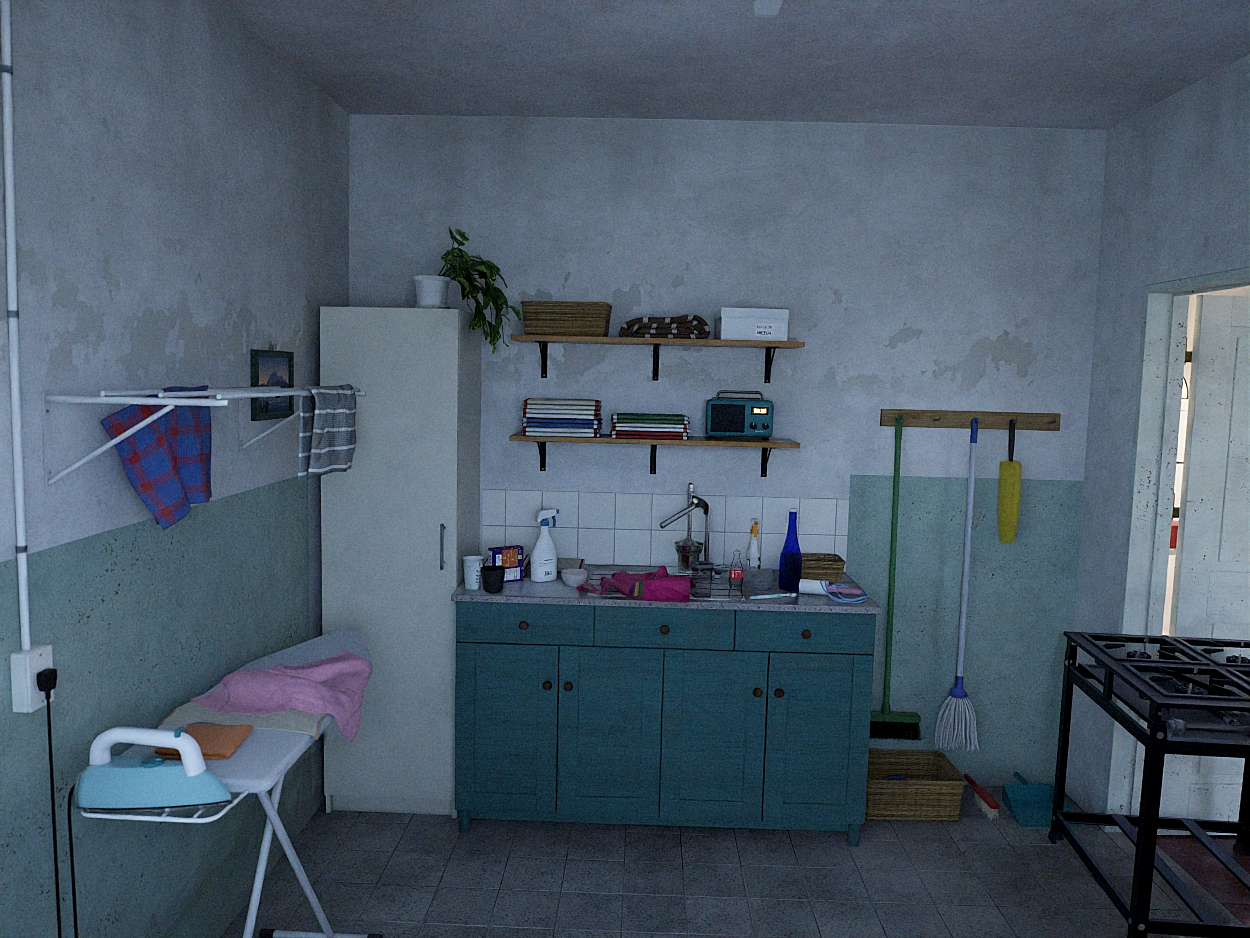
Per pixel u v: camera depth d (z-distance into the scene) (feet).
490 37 8.928
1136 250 10.761
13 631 5.651
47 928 6.025
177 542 7.676
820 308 11.823
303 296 10.378
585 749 10.559
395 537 10.741
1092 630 11.590
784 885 9.810
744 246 11.774
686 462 12.056
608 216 11.784
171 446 6.704
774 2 7.411
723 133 11.648
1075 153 11.555
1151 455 10.657
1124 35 8.389
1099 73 9.444
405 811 11.212
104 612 6.634
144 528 7.153
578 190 11.763
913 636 12.191
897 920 9.199
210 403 5.853
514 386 12.021
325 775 11.041
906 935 8.947
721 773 10.544
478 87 10.523
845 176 11.658
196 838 8.115
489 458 12.119
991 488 11.979
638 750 10.544
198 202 7.875
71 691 6.257
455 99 11.010
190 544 7.902
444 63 9.717
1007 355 11.810
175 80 7.416
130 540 6.958
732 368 11.925
